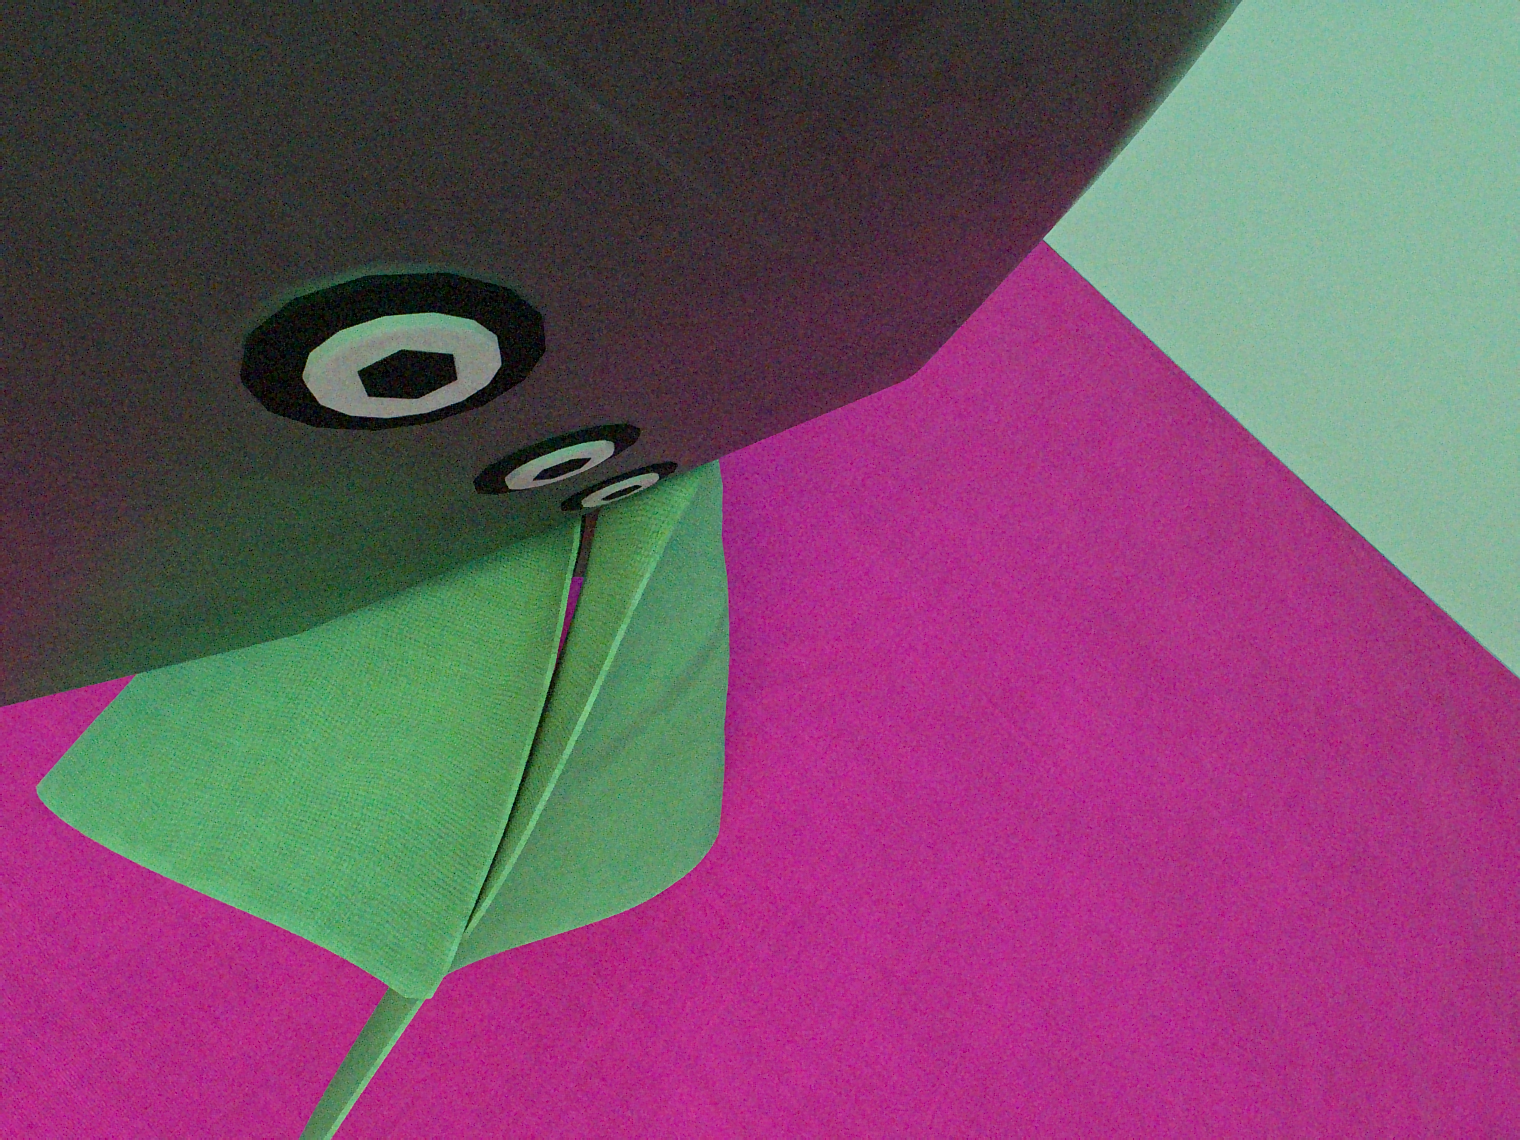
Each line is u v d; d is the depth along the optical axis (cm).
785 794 23.3
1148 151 40.1
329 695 7.4
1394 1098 26.7
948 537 31.0
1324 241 37.8
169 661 5.3
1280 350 41.4
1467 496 40.0
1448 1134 26.8
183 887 16.8
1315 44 34.4
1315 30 34.2
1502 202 33.7
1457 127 33.2
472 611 7.6
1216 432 43.1
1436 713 38.6
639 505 6.3
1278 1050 25.8
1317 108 35.4
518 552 7.8
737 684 24.4
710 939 20.5
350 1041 16.7
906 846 24.0
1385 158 35.0
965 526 31.7
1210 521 38.8
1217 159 38.6
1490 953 31.9
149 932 16.3
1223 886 28.1
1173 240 41.6
